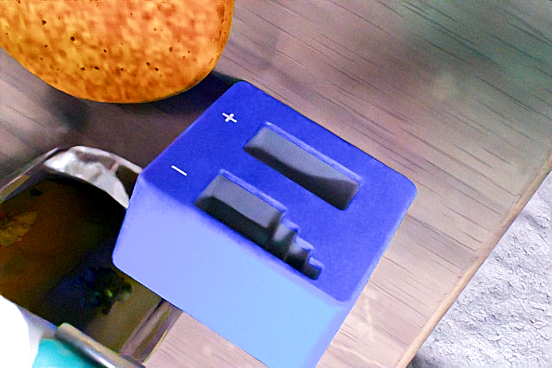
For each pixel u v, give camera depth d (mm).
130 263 196
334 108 213
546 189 771
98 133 251
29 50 233
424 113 203
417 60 197
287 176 216
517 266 683
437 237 219
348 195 211
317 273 184
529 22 182
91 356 75
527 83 189
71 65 229
